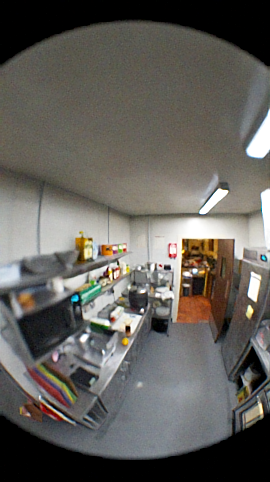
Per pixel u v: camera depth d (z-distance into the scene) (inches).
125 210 93.56
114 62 4.89
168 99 11.17
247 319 38.95
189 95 9.59
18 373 14.82
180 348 69.13
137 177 40.46
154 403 27.92
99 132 18.91
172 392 33.70
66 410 9.46
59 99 9.22
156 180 42.57
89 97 10.41
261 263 37.10
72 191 49.51
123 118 15.78
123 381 34.02
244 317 42.24
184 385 36.90
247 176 28.99
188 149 23.63
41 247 36.88
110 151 25.67
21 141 14.89
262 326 24.88
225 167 27.85
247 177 29.59
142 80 8.07
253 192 39.76
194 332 84.46
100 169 34.00
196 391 30.42
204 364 48.90
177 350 67.61
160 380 43.69
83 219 58.40
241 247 85.19
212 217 93.75
